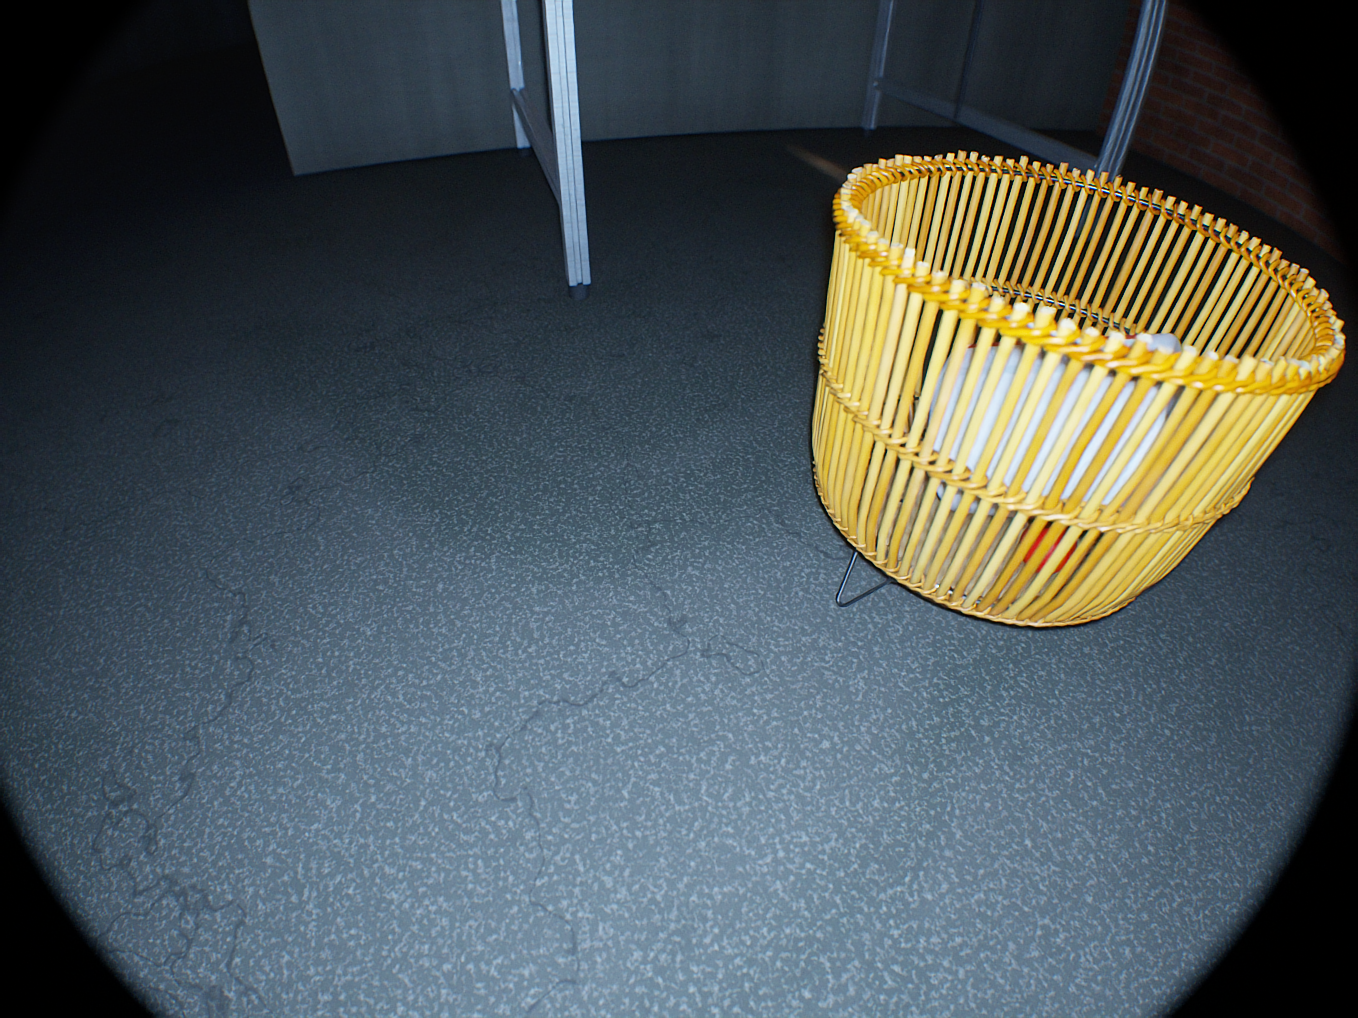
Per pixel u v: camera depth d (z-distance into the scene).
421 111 2.107
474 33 1.990
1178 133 2.366
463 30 1.974
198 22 6.693
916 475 0.533
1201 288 0.613
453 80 2.071
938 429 0.496
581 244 1.287
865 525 0.636
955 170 0.672
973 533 0.526
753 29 2.215
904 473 0.547
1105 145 1.467
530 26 2.023
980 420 0.462
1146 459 0.420
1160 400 0.385
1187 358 0.360
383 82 2.009
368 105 2.042
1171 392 0.380
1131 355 0.373
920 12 2.306
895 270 0.456
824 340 0.647
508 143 2.265
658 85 2.270
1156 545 0.494
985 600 0.580
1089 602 0.547
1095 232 0.687
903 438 0.531
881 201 0.662
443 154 2.225
